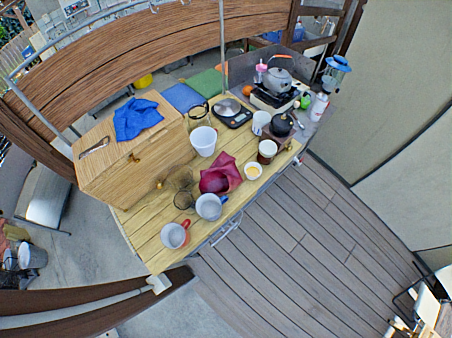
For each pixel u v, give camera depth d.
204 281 1.039
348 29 1.494
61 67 0.318
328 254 1.133
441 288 0.692
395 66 0.576
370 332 0.734
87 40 0.331
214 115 0.807
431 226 0.770
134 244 0.507
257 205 1.342
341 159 1.310
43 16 0.691
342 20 1.366
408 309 0.761
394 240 1.138
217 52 2.701
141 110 0.486
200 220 0.566
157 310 0.900
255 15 0.723
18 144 0.297
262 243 1.192
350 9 1.236
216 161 0.663
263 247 1.176
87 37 0.325
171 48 0.591
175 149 0.560
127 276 1.007
